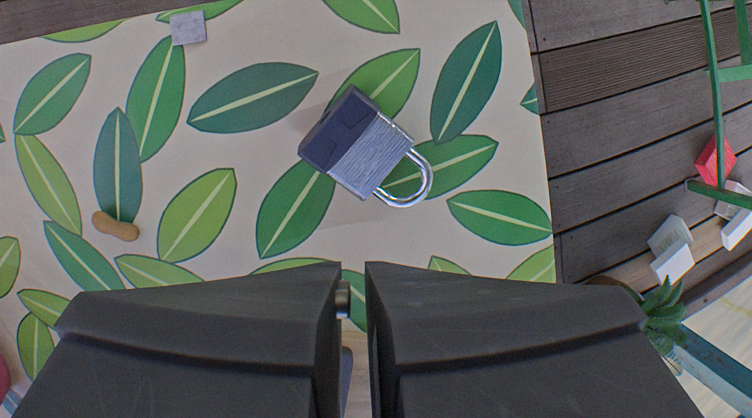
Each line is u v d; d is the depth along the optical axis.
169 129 0.240
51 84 0.229
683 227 1.077
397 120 0.262
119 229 0.219
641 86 1.127
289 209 0.248
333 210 0.252
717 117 0.984
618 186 1.081
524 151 0.272
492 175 0.268
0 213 0.214
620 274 1.065
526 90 0.275
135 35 0.241
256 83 0.251
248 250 0.242
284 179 0.249
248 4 0.253
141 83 0.240
